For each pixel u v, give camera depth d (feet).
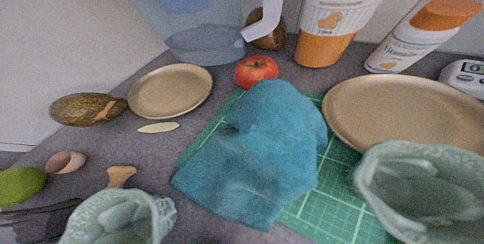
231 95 0.840
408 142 0.385
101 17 0.859
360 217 0.476
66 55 0.834
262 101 0.461
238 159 0.586
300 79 0.815
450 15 0.462
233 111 0.581
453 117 0.577
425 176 0.428
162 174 0.671
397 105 0.638
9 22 0.646
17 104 0.792
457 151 0.359
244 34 0.820
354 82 0.711
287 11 0.917
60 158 0.755
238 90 0.837
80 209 0.454
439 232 0.324
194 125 0.778
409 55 0.603
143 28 1.056
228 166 0.584
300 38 0.727
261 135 0.448
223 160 0.615
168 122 0.810
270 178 0.464
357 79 0.707
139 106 0.902
